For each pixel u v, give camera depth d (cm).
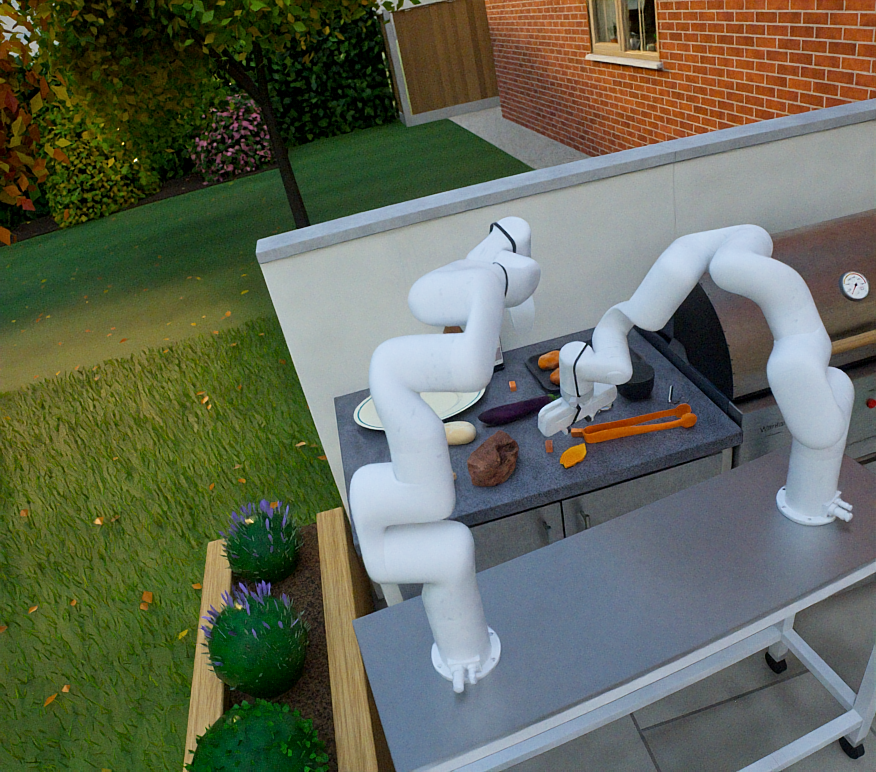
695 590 118.6
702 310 158.3
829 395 104.7
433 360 92.6
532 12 755.8
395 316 192.1
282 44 458.6
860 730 155.9
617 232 192.3
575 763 180.5
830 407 105.3
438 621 106.6
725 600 115.4
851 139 191.2
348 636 185.7
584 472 150.4
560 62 720.5
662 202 190.2
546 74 773.6
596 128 680.1
